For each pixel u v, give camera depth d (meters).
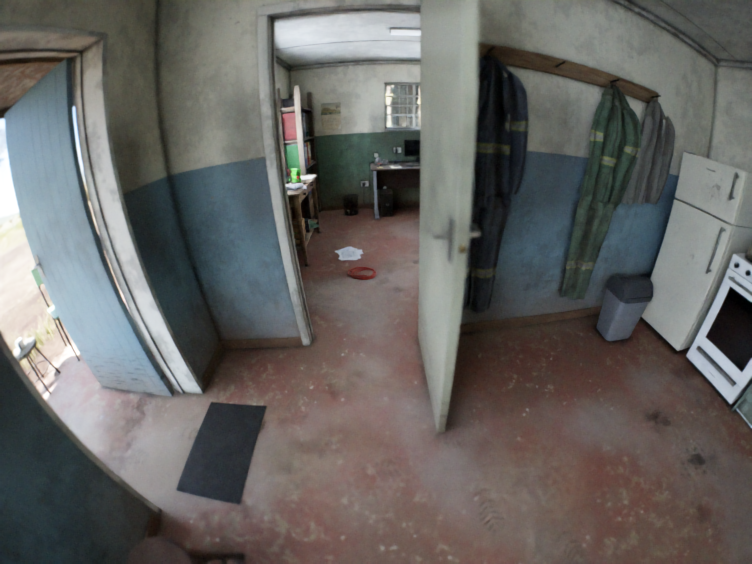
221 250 1.564
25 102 0.466
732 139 1.316
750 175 1.007
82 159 0.772
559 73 1.284
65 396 1.210
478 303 1.907
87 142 0.746
